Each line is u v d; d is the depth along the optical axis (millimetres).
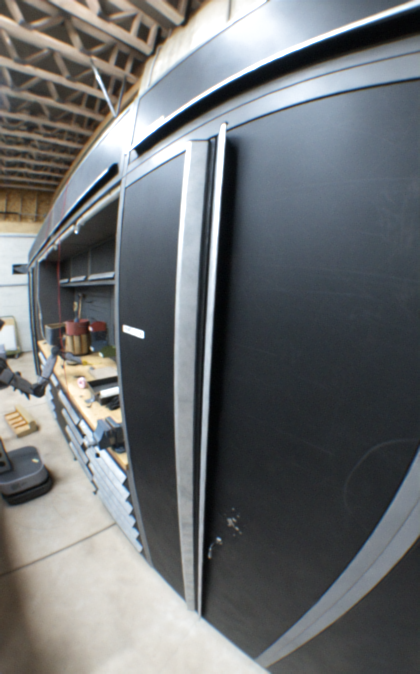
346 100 190
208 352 388
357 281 245
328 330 279
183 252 400
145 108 477
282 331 324
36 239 2223
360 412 262
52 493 1469
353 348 260
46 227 1632
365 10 118
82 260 1849
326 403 293
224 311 391
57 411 2162
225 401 418
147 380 601
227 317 388
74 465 1845
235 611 539
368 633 237
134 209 549
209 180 368
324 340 285
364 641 240
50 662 415
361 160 207
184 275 410
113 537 1238
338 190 236
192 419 480
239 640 578
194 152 352
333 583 300
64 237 1221
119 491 937
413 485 214
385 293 226
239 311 370
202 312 426
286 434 341
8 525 1051
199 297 424
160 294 508
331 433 291
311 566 328
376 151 192
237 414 403
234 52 266
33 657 407
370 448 255
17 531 1038
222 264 379
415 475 213
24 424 2197
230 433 422
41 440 2073
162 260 488
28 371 3829
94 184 740
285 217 291
